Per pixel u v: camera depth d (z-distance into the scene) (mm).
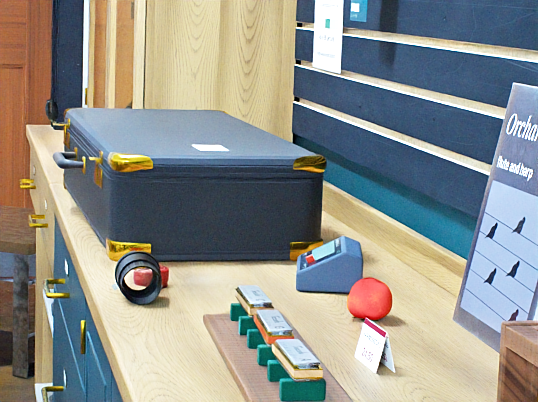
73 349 2326
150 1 2840
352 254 1883
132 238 2046
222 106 2903
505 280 1625
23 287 4478
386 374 1497
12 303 4873
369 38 2372
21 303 4489
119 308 1759
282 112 2932
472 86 1885
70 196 2677
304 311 1780
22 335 4501
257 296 1613
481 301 1679
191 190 2054
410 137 2194
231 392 1409
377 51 2325
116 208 2050
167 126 2476
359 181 2498
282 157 2088
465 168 1910
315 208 2111
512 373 1230
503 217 1669
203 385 1430
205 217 2065
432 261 1995
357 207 2381
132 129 2401
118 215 2049
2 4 5850
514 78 1740
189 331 1654
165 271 1885
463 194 1917
